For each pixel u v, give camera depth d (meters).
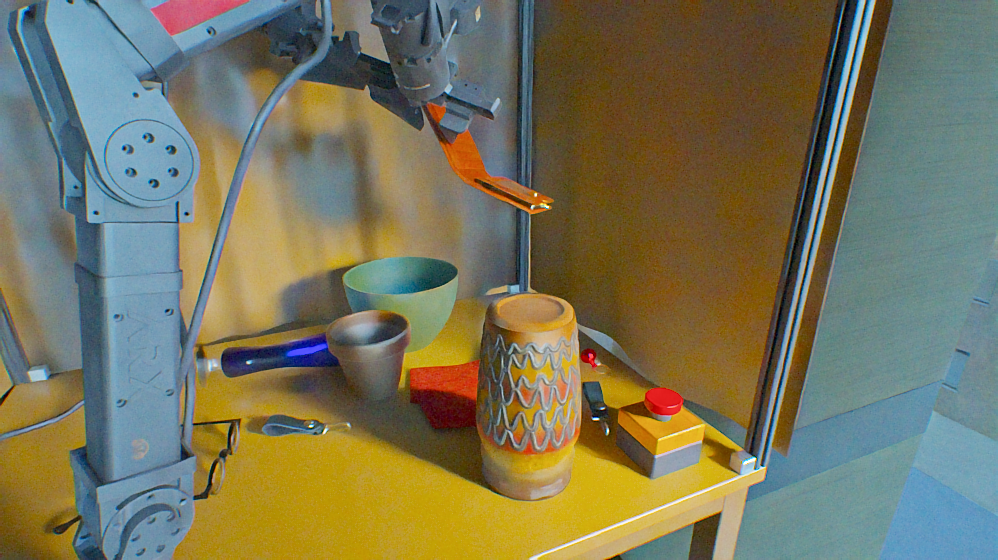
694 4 0.608
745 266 0.630
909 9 1.592
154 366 0.371
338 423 0.673
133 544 0.376
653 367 0.774
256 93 0.830
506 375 0.513
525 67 0.935
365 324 0.781
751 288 0.630
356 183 0.932
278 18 0.680
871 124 1.701
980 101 1.873
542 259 1.059
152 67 0.329
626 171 0.791
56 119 0.351
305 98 0.843
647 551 2.044
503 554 0.503
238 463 0.625
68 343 0.818
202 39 0.346
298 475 0.605
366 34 0.844
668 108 0.669
